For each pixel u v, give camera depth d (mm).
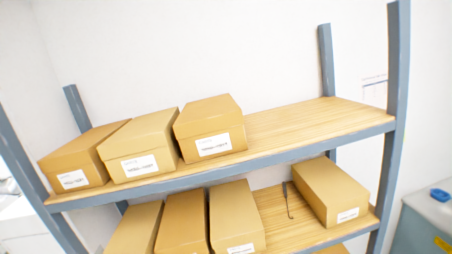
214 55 648
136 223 630
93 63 615
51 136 547
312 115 546
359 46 679
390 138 438
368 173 879
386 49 691
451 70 748
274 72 684
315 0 615
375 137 816
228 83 682
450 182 936
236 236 504
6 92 418
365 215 552
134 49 616
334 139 409
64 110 627
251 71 676
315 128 459
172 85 666
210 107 488
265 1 605
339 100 619
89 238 595
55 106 587
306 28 644
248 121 625
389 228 1048
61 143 583
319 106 607
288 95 716
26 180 371
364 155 841
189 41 626
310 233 555
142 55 625
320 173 666
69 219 539
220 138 421
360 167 861
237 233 511
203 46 635
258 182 826
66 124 625
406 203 934
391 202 496
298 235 560
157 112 603
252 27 629
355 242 1045
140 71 640
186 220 601
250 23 624
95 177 411
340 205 520
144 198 801
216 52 645
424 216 825
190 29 614
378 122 412
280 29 638
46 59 575
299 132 459
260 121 599
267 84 696
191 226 572
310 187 614
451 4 650
